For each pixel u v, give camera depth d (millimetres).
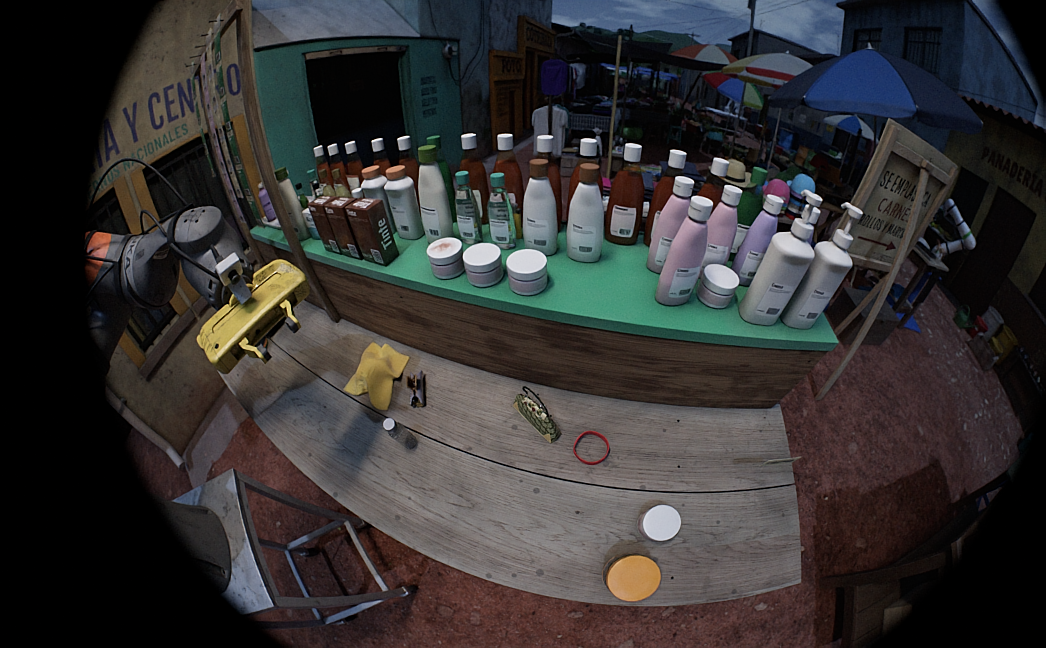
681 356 454
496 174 491
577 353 497
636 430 513
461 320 512
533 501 385
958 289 1808
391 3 2027
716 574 247
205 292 178
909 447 720
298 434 371
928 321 1584
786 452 427
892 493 552
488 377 601
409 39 2192
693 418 529
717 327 417
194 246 165
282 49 958
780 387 471
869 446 858
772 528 296
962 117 446
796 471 895
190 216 163
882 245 973
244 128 909
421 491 365
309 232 568
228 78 647
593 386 558
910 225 724
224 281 180
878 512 511
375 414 475
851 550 422
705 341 420
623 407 558
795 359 415
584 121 4385
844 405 1135
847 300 1579
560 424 521
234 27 503
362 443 412
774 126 9071
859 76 923
